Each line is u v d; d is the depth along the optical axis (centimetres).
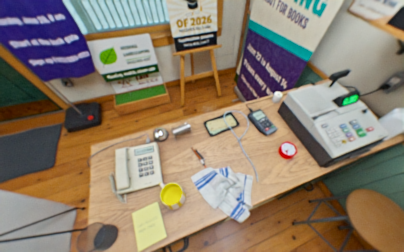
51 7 125.2
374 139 79.0
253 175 79.9
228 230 144.4
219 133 91.8
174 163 82.2
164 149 86.4
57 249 115.5
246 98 220.6
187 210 70.4
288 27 124.9
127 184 70.3
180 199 66.0
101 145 86.6
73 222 133.7
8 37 128.8
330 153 75.1
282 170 81.8
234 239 140.8
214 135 90.9
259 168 82.0
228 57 244.6
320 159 81.0
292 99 87.7
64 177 166.5
